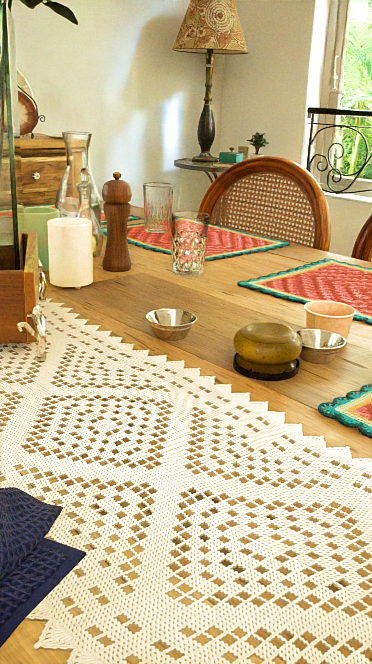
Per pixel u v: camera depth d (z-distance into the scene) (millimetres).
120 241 1203
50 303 1017
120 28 3386
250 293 1122
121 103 3523
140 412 684
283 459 607
